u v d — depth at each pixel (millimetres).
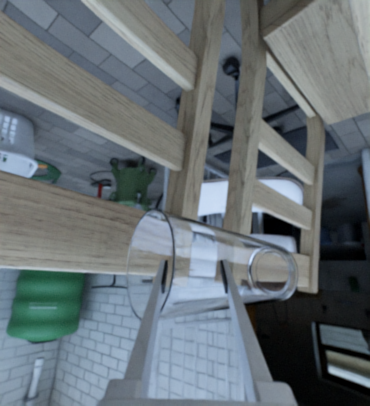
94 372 3184
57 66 256
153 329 149
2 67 225
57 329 2998
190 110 398
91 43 1117
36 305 2969
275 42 535
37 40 245
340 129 1634
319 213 749
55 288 3060
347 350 4103
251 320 2245
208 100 411
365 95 675
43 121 1683
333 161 2038
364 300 3960
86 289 3658
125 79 1300
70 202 262
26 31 239
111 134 298
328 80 627
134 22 323
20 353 3447
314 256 715
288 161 637
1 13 229
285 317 4583
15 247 228
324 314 4231
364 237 3681
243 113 519
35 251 239
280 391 105
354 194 2713
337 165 2089
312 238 723
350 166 2110
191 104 399
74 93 267
